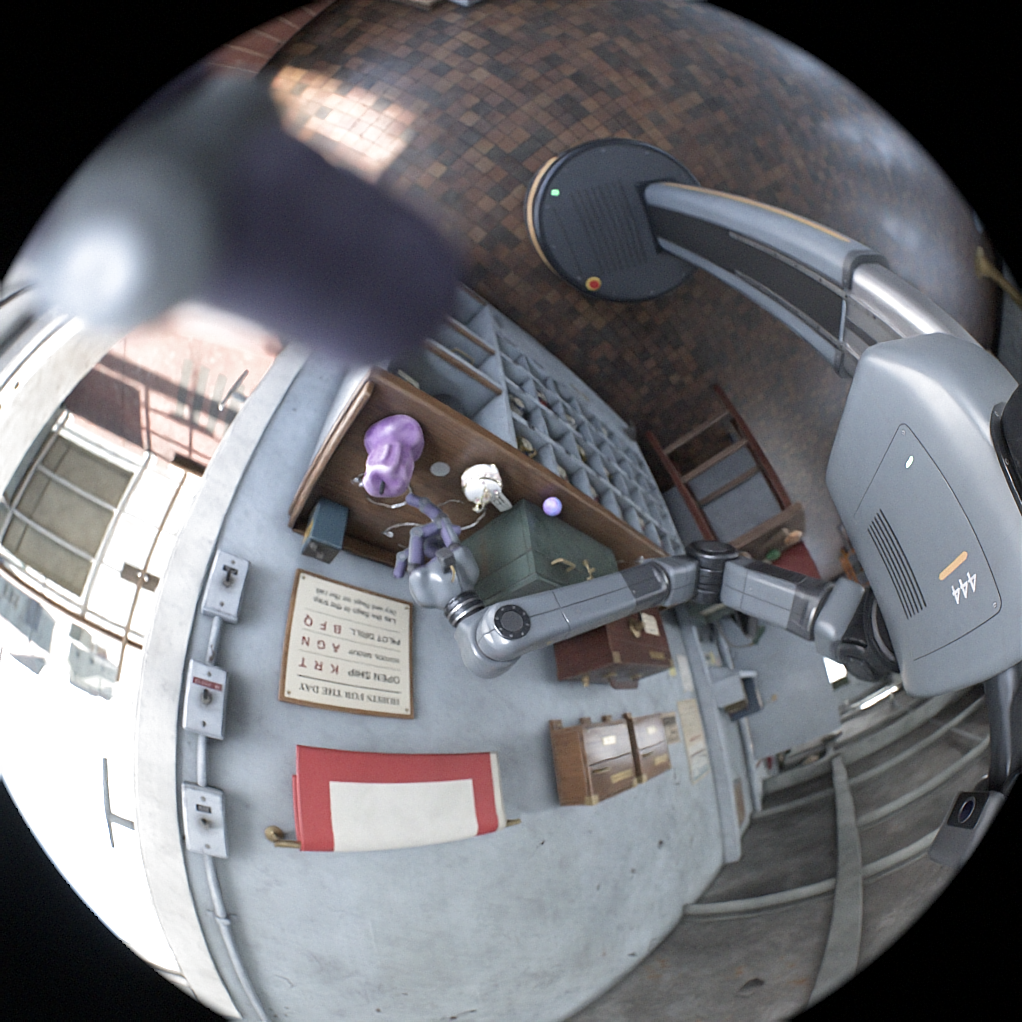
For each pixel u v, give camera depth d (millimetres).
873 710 2466
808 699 1856
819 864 586
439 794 512
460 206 865
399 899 381
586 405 1266
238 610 474
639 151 548
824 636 355
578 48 303
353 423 509
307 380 863
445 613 523
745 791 1663
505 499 690
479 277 1108
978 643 78
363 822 397
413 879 427
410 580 519
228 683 426
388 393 477
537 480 666
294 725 474
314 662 554
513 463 624
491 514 734
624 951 502
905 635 189
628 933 562
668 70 324
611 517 799
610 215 740
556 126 615
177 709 331
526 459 636
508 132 635
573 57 345
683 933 589
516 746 774
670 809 1036
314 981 149
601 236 801
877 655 243
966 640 93
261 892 243
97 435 1109
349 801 406
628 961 474
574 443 941
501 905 477
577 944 473
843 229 689
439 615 829
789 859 782
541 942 442
